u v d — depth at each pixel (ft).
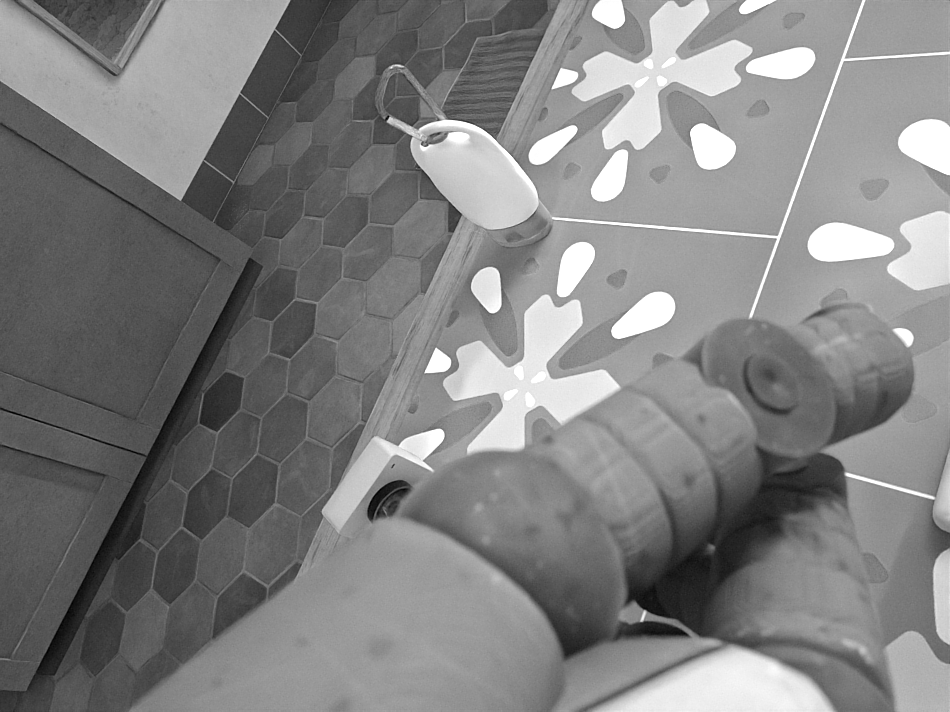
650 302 1.213
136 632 5.524
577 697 0.170
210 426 6.055
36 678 5.981
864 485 0.930
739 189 1.206
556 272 1.350
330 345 5.627
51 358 5.171
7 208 4.778
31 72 5.937
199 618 5.210
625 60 1.473
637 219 1.297
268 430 5.625
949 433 0.902
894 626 0.854
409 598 0.166
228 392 6.110
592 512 0.201
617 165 1.373
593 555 0.192
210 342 6.325
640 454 0.218
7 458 5.081
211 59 7.064
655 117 1.369
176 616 5.350
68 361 5.263
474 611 0.166
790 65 1.250
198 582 5.375
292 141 7.201
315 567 0.189
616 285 1.264
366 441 1.454
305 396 5.546
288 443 5.439
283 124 7.440
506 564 0.184
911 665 0.831
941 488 0.839
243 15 7.223
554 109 1.530
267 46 7.488
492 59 5.919
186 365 5.952
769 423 0.241
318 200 6.527
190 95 6.977
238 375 6.137
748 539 0.260
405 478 1.256
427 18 6.750
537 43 5.676
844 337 0.279
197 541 5.559
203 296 5.945
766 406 0.244
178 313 5.835
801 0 1.292
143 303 5.600
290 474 5.290
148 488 6.154
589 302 1.281
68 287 5.163
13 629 5.345
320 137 6.941
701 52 1.371
